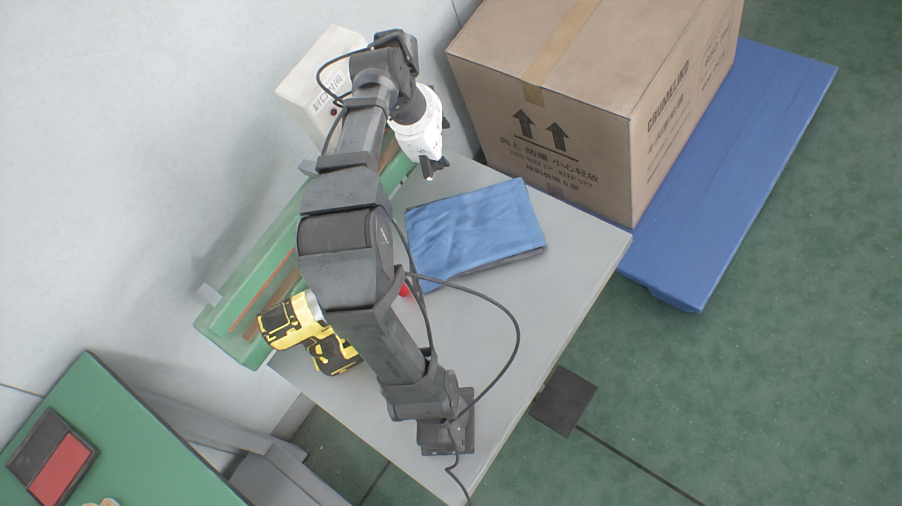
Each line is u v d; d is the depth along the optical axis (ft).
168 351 4.155
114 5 2.925
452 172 3.693
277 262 3.223
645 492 4.921
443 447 2.855
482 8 4.787
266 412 5.350
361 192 2.065
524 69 4.435
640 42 4.294
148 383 4.133
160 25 3.149
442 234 3.497
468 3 5.111
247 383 4.973
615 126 4.213
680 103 4.901
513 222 3.422
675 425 5.077
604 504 4.956
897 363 4.864
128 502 3.073
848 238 5.370
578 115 4.364
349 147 2.237
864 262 5.252
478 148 6.278
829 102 5.955
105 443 3.247
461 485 2.911
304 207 2.089
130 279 3.670
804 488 4.663
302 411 5.780
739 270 5.486
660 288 5.122
